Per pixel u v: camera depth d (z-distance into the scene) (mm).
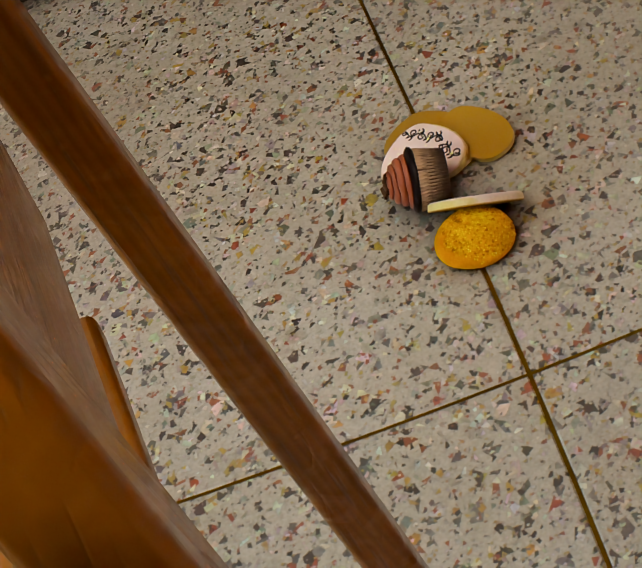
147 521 313
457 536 1221
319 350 1456
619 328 1319
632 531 1149
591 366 1300
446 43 1752
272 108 1790
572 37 1665
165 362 1530
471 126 1593
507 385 1325
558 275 1401
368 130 1686
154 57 1978
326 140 1703
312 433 818
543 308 1377
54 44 2105
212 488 1375
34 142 682
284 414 805
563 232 1441
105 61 2018
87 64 2030
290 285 1544
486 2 1782
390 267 1505
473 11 1778
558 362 1321
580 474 1216
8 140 1964
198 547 334
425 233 1521
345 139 1691
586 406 1268
